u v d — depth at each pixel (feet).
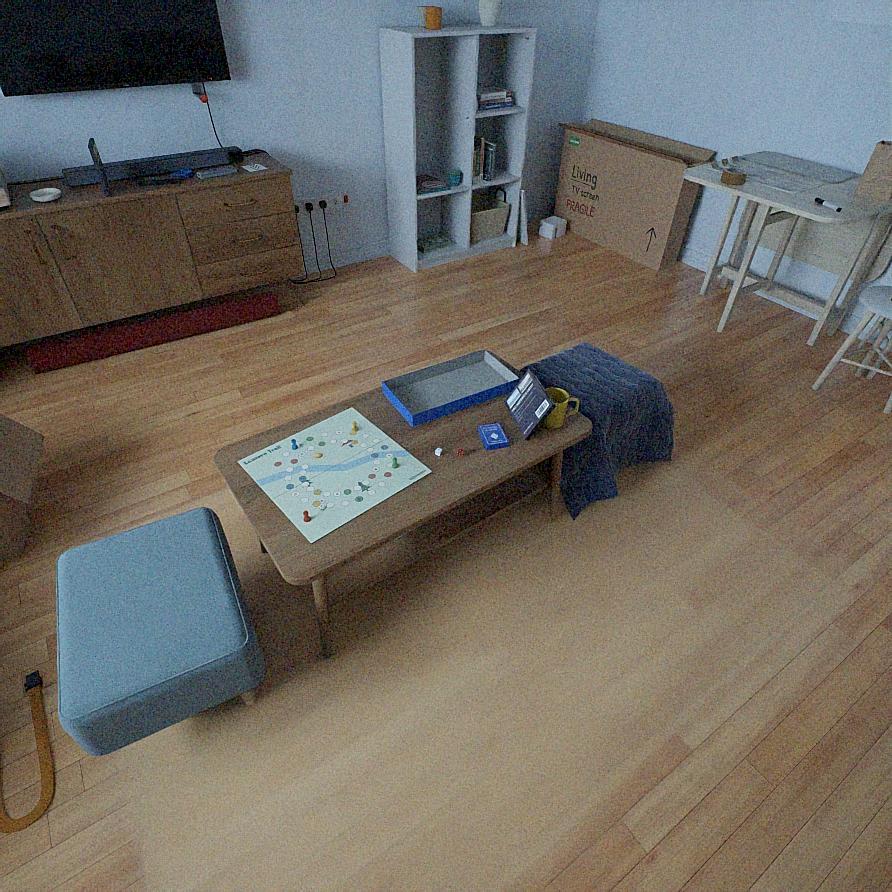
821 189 8.306
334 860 4.058
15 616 5.477
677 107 11.155
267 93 9.270
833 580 5.987
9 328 7.823
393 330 9.762
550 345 9.490
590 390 6.488
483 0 9.794
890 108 8.469
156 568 4.610
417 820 4.257
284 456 5.180
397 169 10.708
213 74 8.454
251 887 3.933
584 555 6.173
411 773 4.499
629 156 11.405
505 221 12.330
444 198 11.979
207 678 4.092
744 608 5.706
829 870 4.073
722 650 5.356
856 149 8.993
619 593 5.813
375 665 5.174
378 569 5.274
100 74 7.740
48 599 5.626
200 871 3.995
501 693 5.001
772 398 8.465
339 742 4.665
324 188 10.662
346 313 10.186
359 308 10.338
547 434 5.506
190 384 8.437
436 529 5.654
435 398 5.901
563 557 6.145
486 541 6.294
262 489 4.863
